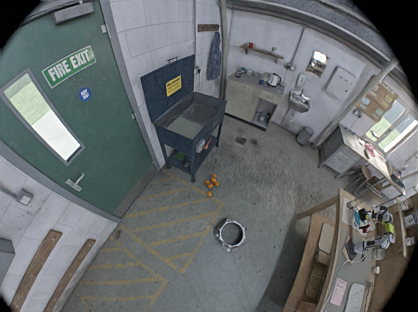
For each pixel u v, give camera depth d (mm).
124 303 1156
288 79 1916
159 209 1818
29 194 533
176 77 1320
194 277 1383
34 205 599
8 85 247
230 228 1693
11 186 421
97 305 1083
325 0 474
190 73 1487
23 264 510
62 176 775
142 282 1322
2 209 372
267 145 2440
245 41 1780
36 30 219
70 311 945
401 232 411
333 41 989
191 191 1961
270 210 1804
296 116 2351
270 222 1715
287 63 1682
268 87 1950
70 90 583
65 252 952
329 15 611
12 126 351
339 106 1633
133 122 1227
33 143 503
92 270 1322
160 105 1361
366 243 565
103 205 1313
